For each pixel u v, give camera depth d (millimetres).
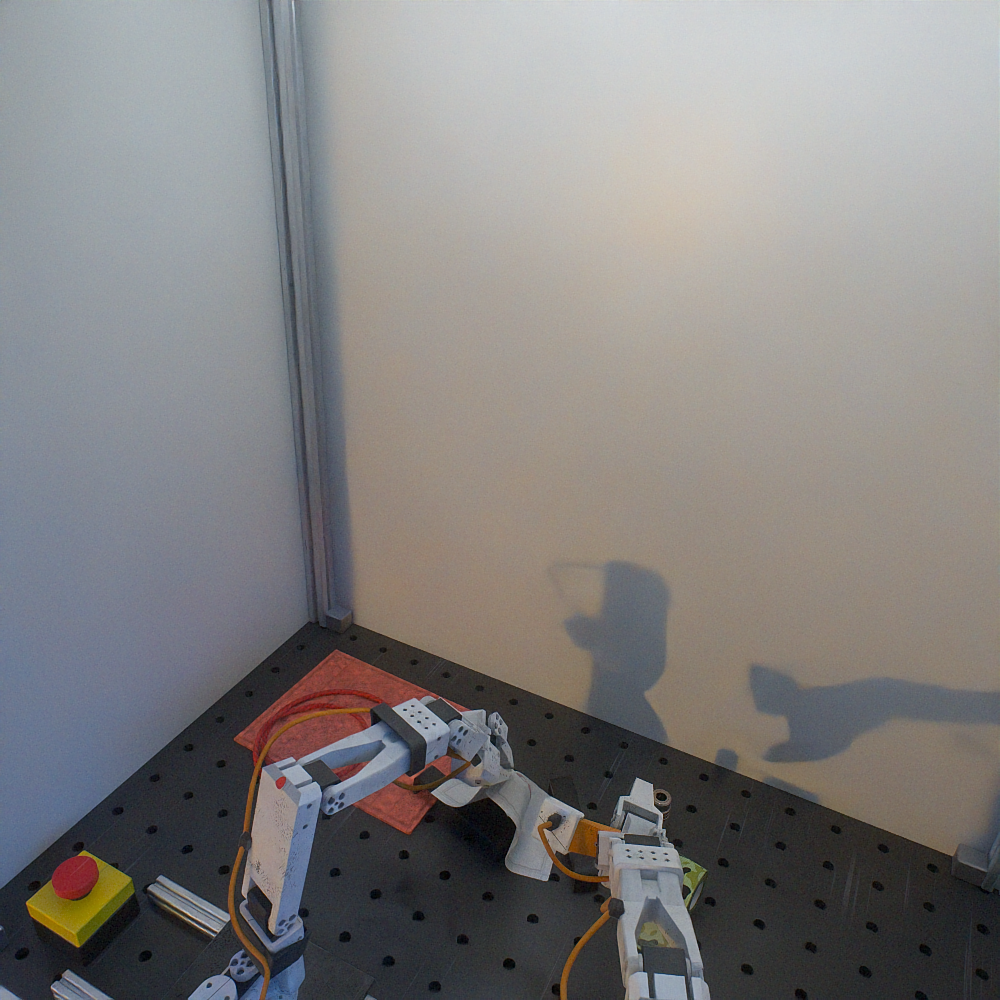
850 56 706
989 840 957
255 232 982
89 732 955
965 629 867
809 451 863
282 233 1011
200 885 915
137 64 790
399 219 966
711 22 742
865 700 954
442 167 915
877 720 958
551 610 1108
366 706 1146
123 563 935
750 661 1001
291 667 1211
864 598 903
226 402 1013
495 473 1055
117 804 999
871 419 822
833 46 708
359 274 1022
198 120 869
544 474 1023
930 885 955
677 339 876
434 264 970
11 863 905
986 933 916
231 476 1055
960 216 718
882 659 923
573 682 1144
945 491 819
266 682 1183
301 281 1030
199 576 1051
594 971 854
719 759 1085
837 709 975
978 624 859
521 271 924
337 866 942
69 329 799
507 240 916
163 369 913
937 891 949
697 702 1063
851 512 870
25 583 829
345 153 961
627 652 1080
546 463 1015
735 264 818
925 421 800
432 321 1003
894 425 814
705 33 747
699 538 963
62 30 719
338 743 753
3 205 713
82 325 810
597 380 938
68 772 943
